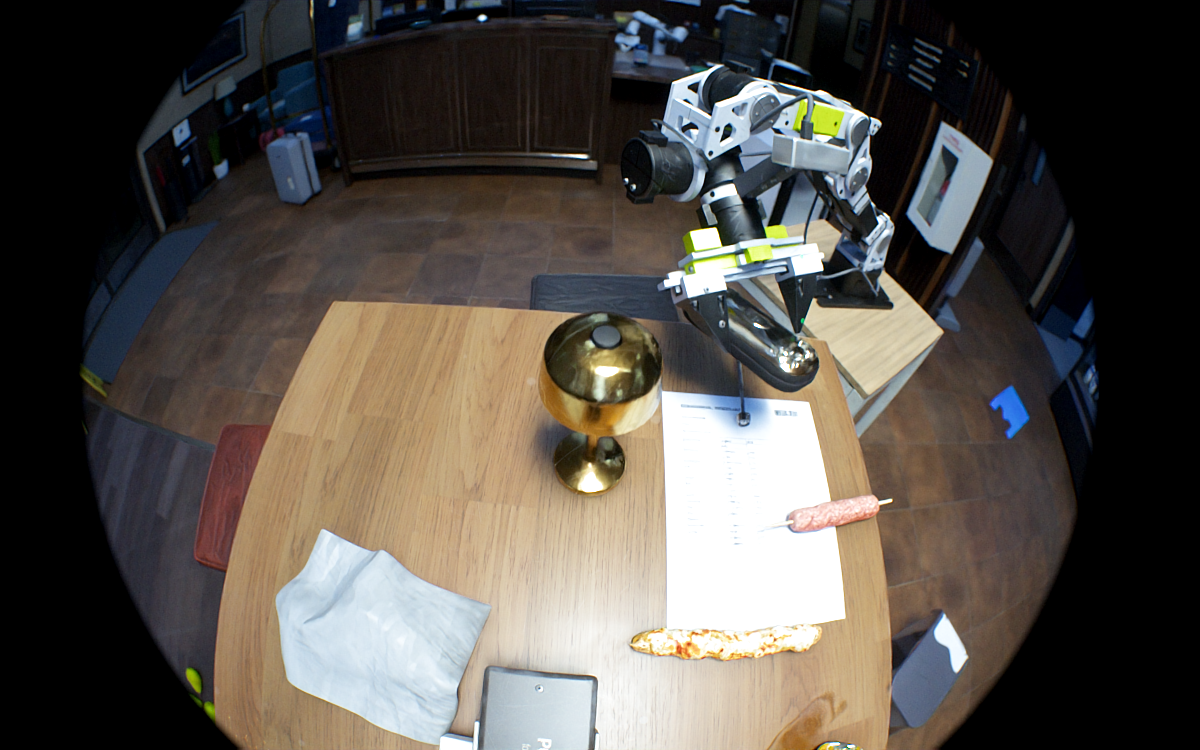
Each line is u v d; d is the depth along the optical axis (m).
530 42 1.974
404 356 0.573
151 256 2.307
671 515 0.461
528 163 2.625
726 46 3.228
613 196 2.627
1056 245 1.950
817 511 0.438
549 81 2.179
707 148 0.366
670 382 0.573
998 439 1.647
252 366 1.664
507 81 2.175
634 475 0.489
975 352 2.066
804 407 0.560
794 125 0.383
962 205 1.450
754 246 0.409
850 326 0.709
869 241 0.618
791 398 0.569
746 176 0.389
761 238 0.415
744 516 0.462
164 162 2.203
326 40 2.371
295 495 0.434
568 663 0.359
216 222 2.514
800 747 0.288
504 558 0.422
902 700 0.723
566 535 0.442
